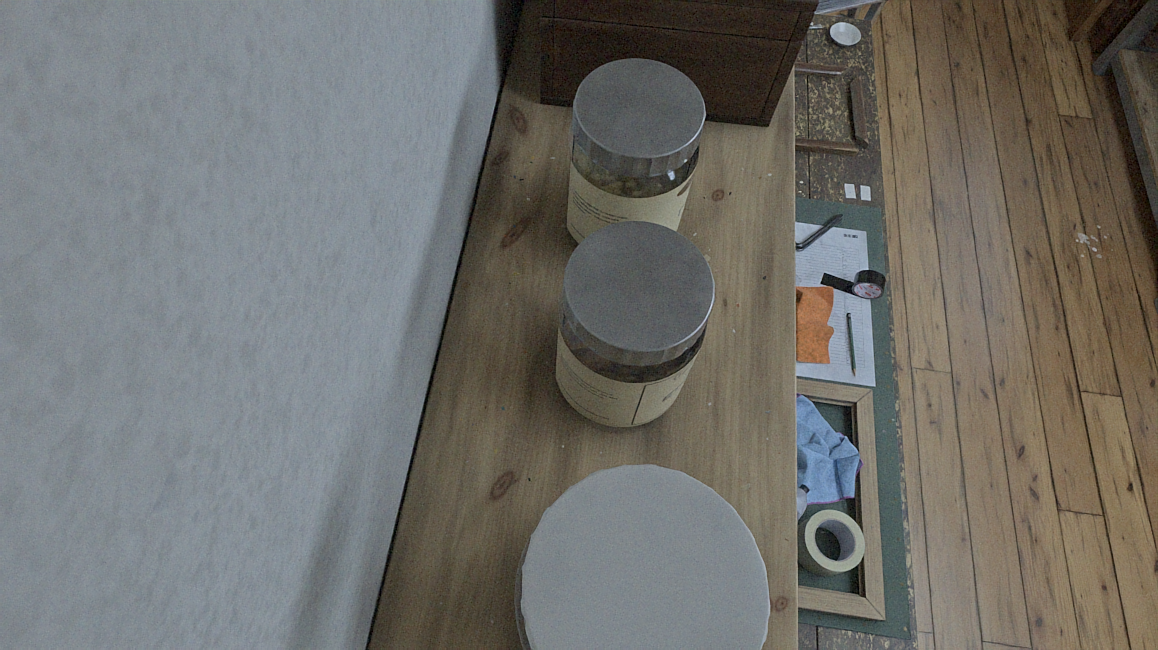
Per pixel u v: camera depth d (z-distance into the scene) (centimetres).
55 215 12.4
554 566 24.6
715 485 41.6
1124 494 246.4
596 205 42.2
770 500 41.3
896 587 144.2
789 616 38.5
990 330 273.7
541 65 50.8
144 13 13.9
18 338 12.0
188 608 18.9
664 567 24.7
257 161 19.3
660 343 33.0
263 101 19.1
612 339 33.0
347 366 28.9
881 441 157.8
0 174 11.1
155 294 15.6
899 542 148.2
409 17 30.6
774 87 50.4
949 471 248.4
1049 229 295.5
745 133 53.6
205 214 17.1
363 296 29.7
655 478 26.1
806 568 144.7
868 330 170.0
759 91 50.8
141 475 16.0
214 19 16.3
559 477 41.5
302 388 24.5
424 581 38.8
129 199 14.3
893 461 155.9
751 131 53.7
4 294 11.5
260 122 19.1
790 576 39.4
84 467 14.1
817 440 154.0
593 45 48.8
